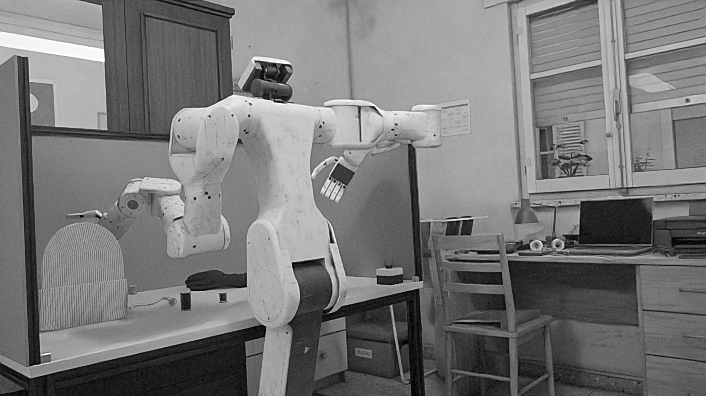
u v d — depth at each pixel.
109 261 1.546
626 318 2.731
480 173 3.348
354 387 3.117
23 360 1.092
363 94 3.975
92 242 1.518
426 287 3.633
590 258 2.306
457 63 3.443
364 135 1.618
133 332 1.363
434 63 3.558
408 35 3.694
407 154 2.046
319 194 2.374
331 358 3.130
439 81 3.535
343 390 3.076
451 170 3.487
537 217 3.110
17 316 1.113
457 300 2.816
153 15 2.307
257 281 1.387
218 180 1.317
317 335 1.463
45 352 1.121
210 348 1.385
